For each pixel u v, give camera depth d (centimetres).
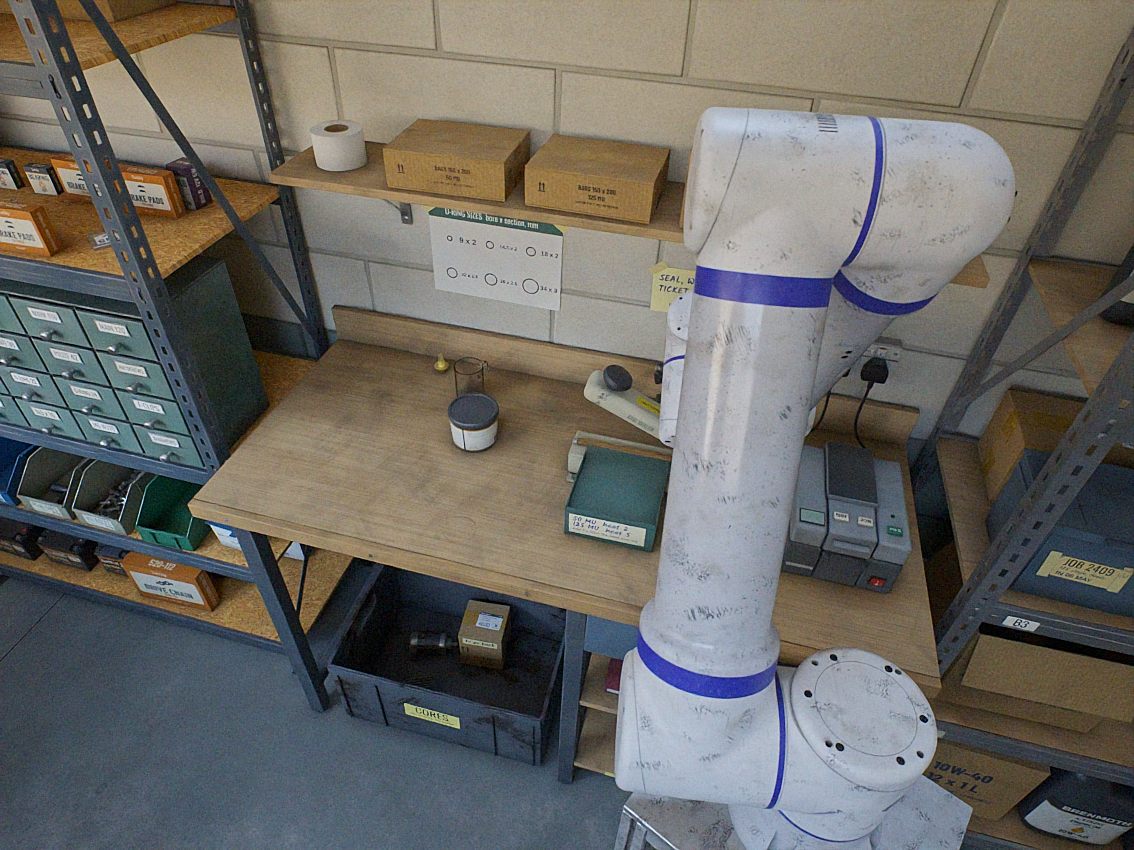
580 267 148.4
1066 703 129.0
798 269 61.9
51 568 212.9
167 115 116.3
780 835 86.6
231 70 140.6
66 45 96.7
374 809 176.5
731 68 117.0
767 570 71.5
